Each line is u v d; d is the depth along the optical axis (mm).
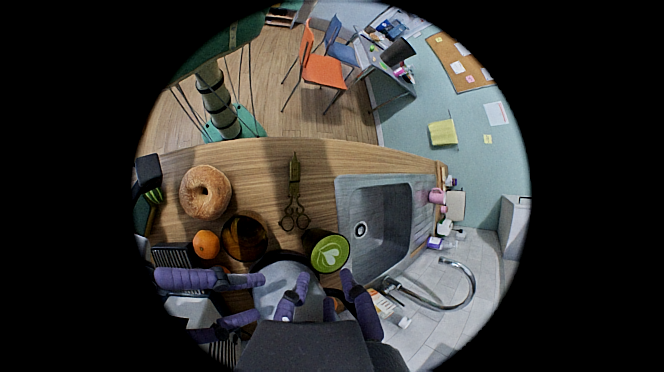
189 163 160
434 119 915
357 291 84
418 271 503
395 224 611
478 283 243
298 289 97
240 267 221
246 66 762
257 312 86
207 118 697
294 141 272
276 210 262
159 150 447
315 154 298
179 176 148
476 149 619
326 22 895
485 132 493
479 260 359
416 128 1132
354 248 588
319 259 217
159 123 378
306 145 286
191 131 631
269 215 255
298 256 266
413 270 524
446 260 243
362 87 1519
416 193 550
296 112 1114
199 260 162
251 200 235
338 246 235
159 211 118
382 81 1303
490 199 557
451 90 626
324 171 311
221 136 660
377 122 1592
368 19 767
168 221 132
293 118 1106
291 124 1104
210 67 161
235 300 205
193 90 526
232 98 784
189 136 628
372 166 387
